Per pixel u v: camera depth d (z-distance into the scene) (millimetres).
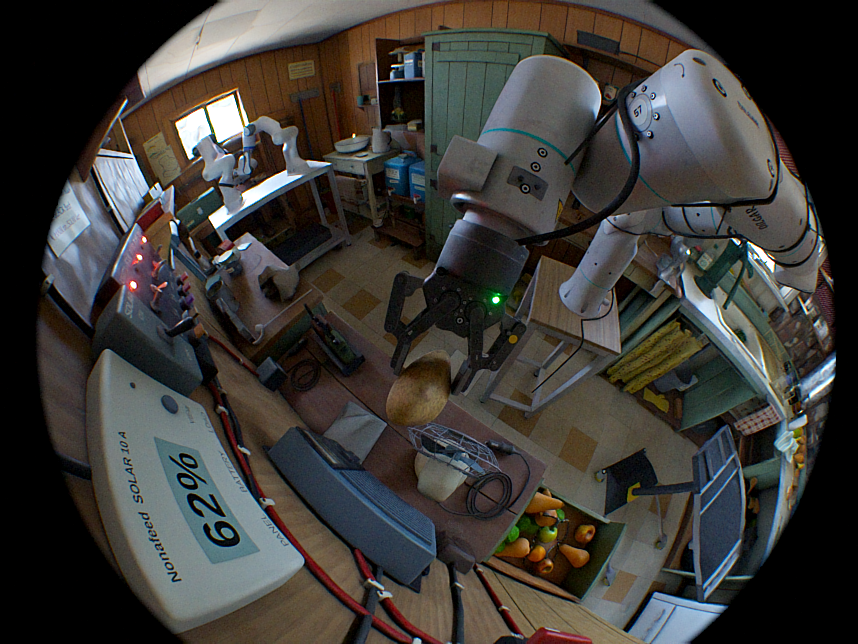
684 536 655
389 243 2166
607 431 1250
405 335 230
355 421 502
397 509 244
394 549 175
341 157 1669
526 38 426
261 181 1433
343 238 2031
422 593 157
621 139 99
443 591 181
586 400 1373
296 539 128
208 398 193
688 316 746
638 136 83
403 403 221
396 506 255
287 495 184
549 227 169
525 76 117
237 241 887
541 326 664
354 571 138
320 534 162
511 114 133
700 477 423
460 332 230
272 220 2082
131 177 196
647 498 959
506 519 424
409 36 802
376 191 2362
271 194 1229
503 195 151
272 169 1749
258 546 65
